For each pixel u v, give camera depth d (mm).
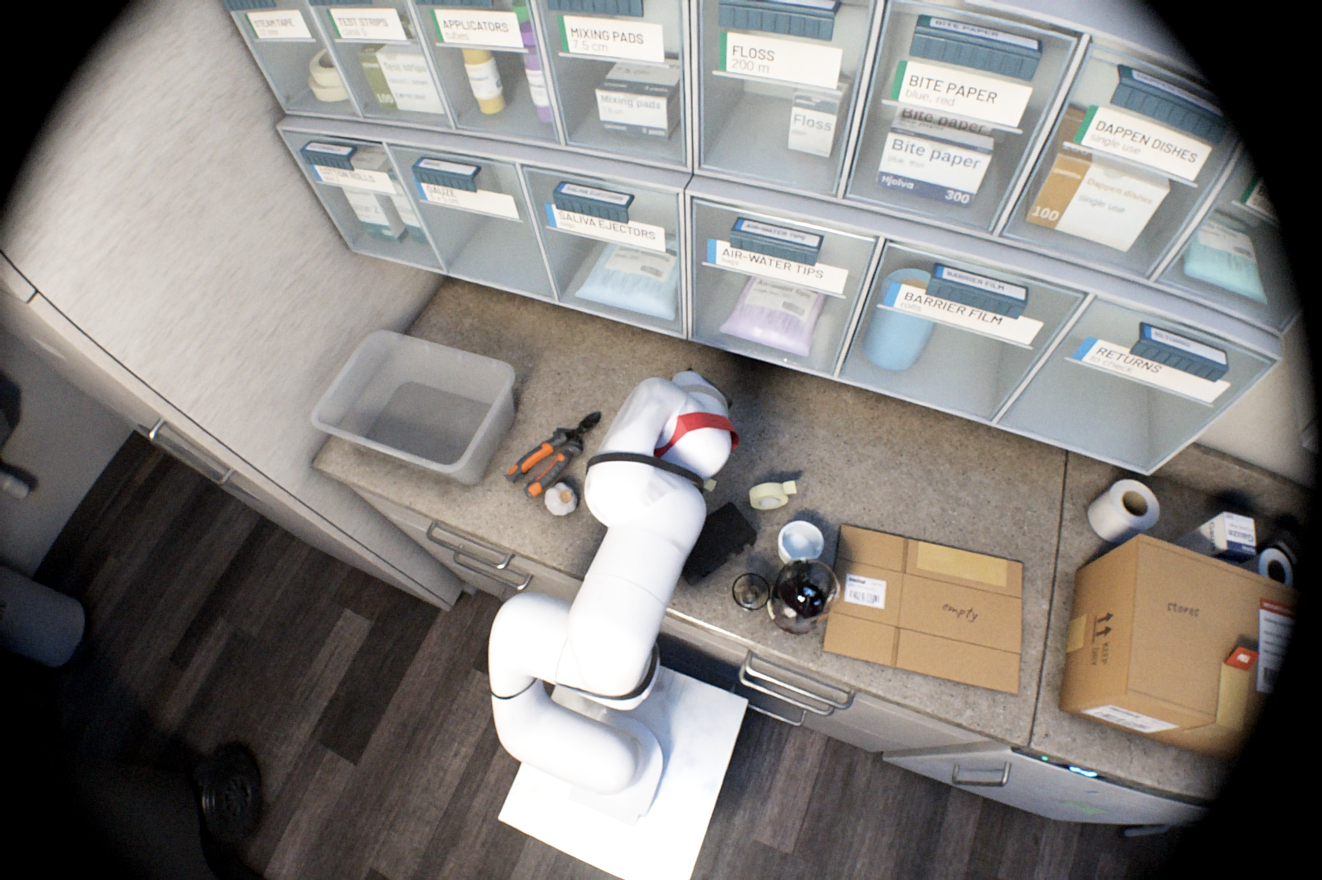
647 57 508
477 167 672
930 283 537
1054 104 400
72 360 722
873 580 830
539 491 929
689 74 507
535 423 1018
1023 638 776
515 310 1151
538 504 942
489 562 1002
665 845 841
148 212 634
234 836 1401
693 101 528
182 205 671
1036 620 785
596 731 683
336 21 590
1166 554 660
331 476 1031
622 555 511
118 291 631
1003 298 515
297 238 853
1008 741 723
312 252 888
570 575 902
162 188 640
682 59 499
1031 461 902
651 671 529
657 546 519
